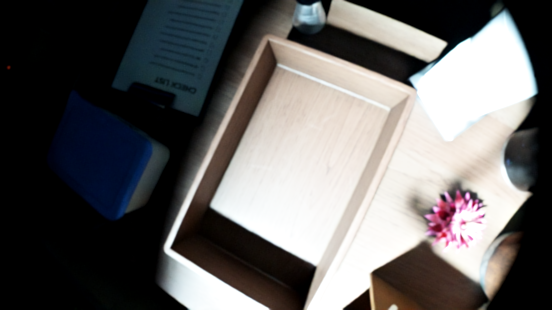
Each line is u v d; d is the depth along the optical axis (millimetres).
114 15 478
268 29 408
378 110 353
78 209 442
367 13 380
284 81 384
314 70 347
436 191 333
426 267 323
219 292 374
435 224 311
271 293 315
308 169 362
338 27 386
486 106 249
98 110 361
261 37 408
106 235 423
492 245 298
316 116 369
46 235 844
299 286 346
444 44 352
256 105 386
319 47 388
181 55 428
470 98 256
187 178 405
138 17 460
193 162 406
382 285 317
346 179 351
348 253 346
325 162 359
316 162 361
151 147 346
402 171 345
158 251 400
